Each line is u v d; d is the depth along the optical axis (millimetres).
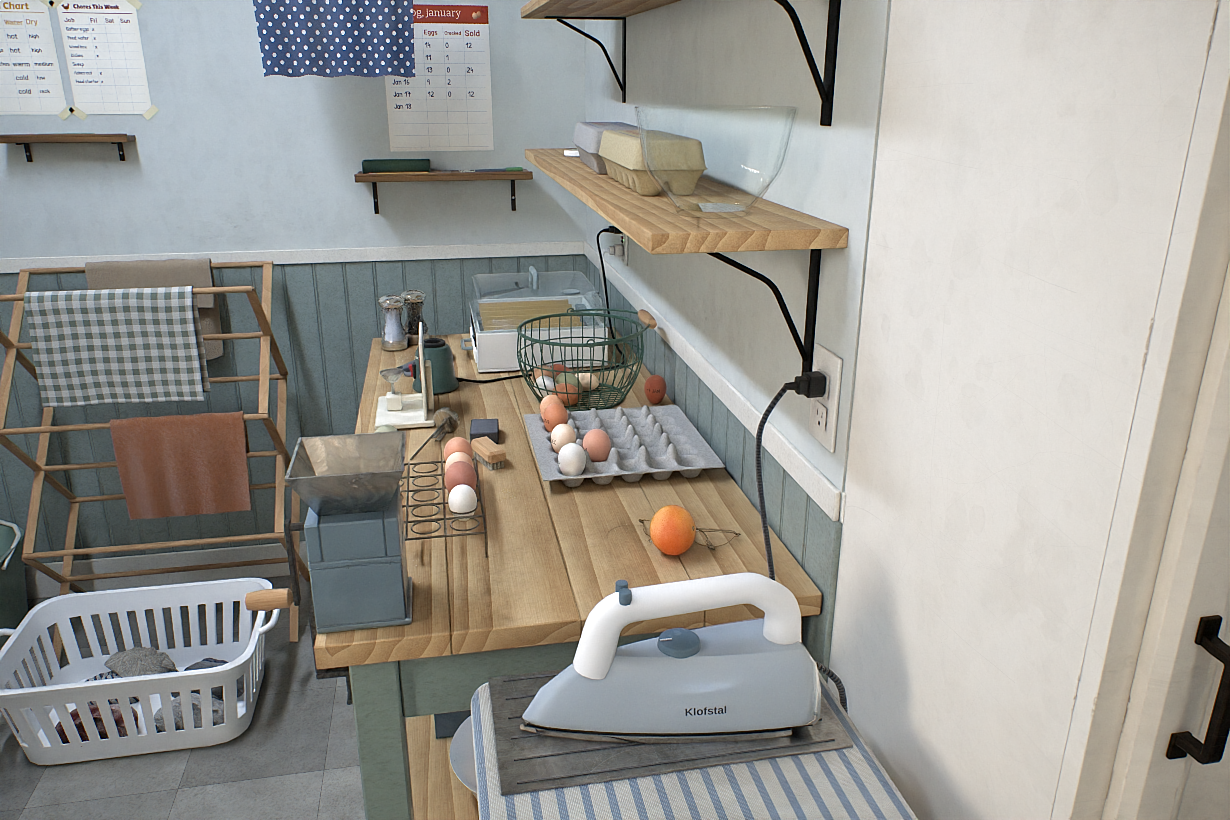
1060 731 700
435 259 2635
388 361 2048
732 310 1407
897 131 885
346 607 1036
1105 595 643
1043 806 727
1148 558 624
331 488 985
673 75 1653
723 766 841
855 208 978
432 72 2468
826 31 1021
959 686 838
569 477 1394
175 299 2140
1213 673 648
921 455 879
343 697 2296
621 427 1585
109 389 2178
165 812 1935
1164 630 630
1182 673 640
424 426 1652
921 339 866
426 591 1128
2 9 2236
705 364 1541
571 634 1075
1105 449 633
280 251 2539
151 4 2293
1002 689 772
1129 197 597
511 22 2466
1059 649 695
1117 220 609
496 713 906
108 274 2401
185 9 2311
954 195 796
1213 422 579
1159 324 579
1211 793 698
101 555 2735
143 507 2286
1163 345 577
